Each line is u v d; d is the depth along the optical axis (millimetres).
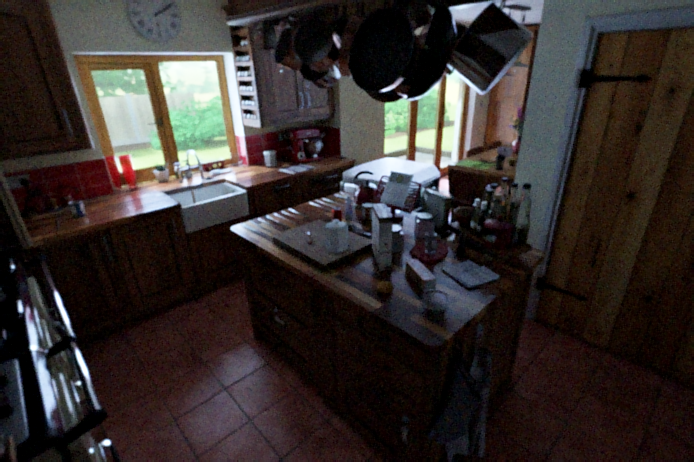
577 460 1824
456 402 1518
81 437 1149
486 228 1880
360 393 1803
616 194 2188
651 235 2123
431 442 1618
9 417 1079
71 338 1431
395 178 2403
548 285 2656
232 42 3385
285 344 2333
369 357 1673
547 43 2214
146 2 2839
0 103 2227
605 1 1962
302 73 1869
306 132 3856
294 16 1792
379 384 1679
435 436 1575
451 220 4581
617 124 2083
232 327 2848
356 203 2572
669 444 1887
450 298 1570
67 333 1460
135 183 3343
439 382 1501
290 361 2488
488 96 6682
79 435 1083
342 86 3889
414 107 5497
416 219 2102
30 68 2275
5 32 2159
